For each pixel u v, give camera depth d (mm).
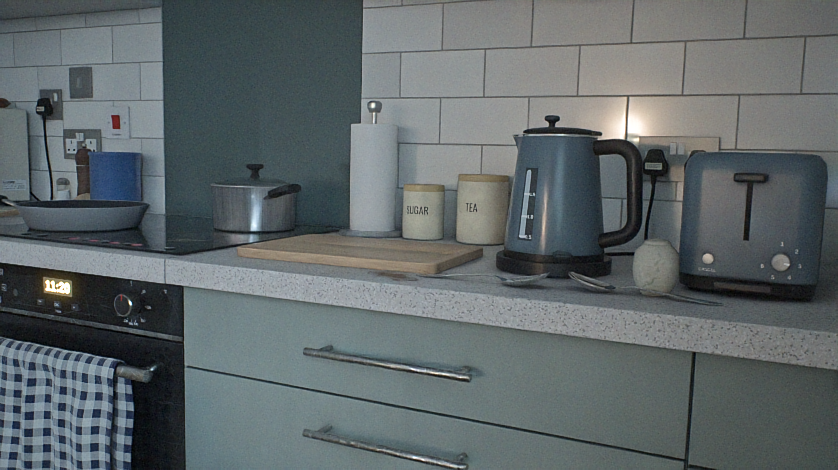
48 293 1367
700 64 1379
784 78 1322
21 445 1344
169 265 1179
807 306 928
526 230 1117
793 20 1307
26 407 1308
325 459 1130
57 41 2095
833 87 1291
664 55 1404
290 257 1188
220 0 1841
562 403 960
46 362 1288
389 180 1570
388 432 1077
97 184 1877
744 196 962
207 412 1224
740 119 1358
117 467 1278
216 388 1211
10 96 2201
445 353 1026
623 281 1081
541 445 978
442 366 1029
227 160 1879
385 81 1663
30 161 2191
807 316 867
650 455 919
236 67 1839
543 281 1063
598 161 1131
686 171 1008
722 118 1371
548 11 1491
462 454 1019
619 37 1436
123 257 1220
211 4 1854
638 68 1427
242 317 1174
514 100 1538
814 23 1293
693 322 844
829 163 1304
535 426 979
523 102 1531
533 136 1118
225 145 1877
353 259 1145
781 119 1330
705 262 989
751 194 958
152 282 1254
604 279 1095
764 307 914
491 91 1558
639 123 1436
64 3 1916
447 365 1026
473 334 1005
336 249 1230
